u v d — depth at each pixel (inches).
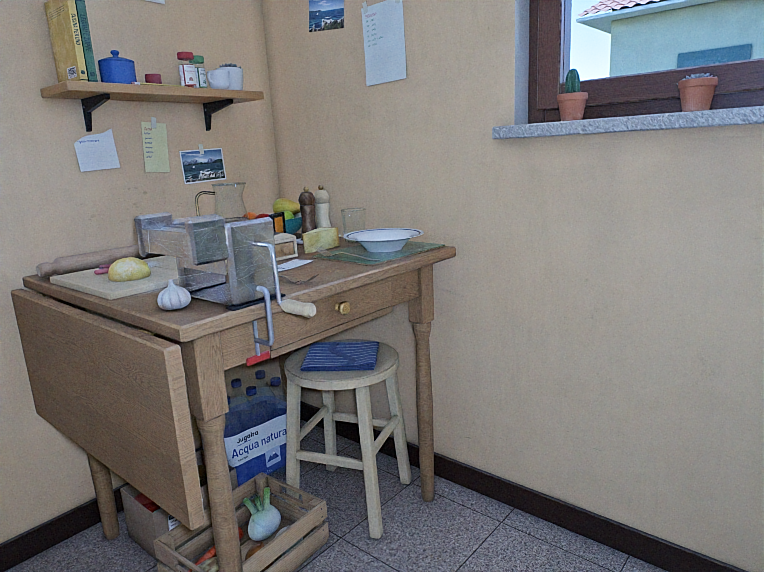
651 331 48.15
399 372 69.23
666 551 50.93
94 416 44.41
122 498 58.75
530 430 58.39
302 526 53.58
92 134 57.75
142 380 36.78
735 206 42.16
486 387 60.96
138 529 57.53
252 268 38.10
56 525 59.00
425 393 59.84
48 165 54.96
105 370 40.76
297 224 66.98
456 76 55.38
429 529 58.62
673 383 47.86
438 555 54.81
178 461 35.73
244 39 70.27
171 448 36.02
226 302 38.57
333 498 64.74
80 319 41.93
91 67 51.73
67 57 51.89
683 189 44.23
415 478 67.83
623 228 47.89
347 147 67.04
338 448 75.65
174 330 34.83
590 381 52.82
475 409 62.60
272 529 57.65
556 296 53.28
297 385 58.09
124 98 57.78
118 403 40.44
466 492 64.56
